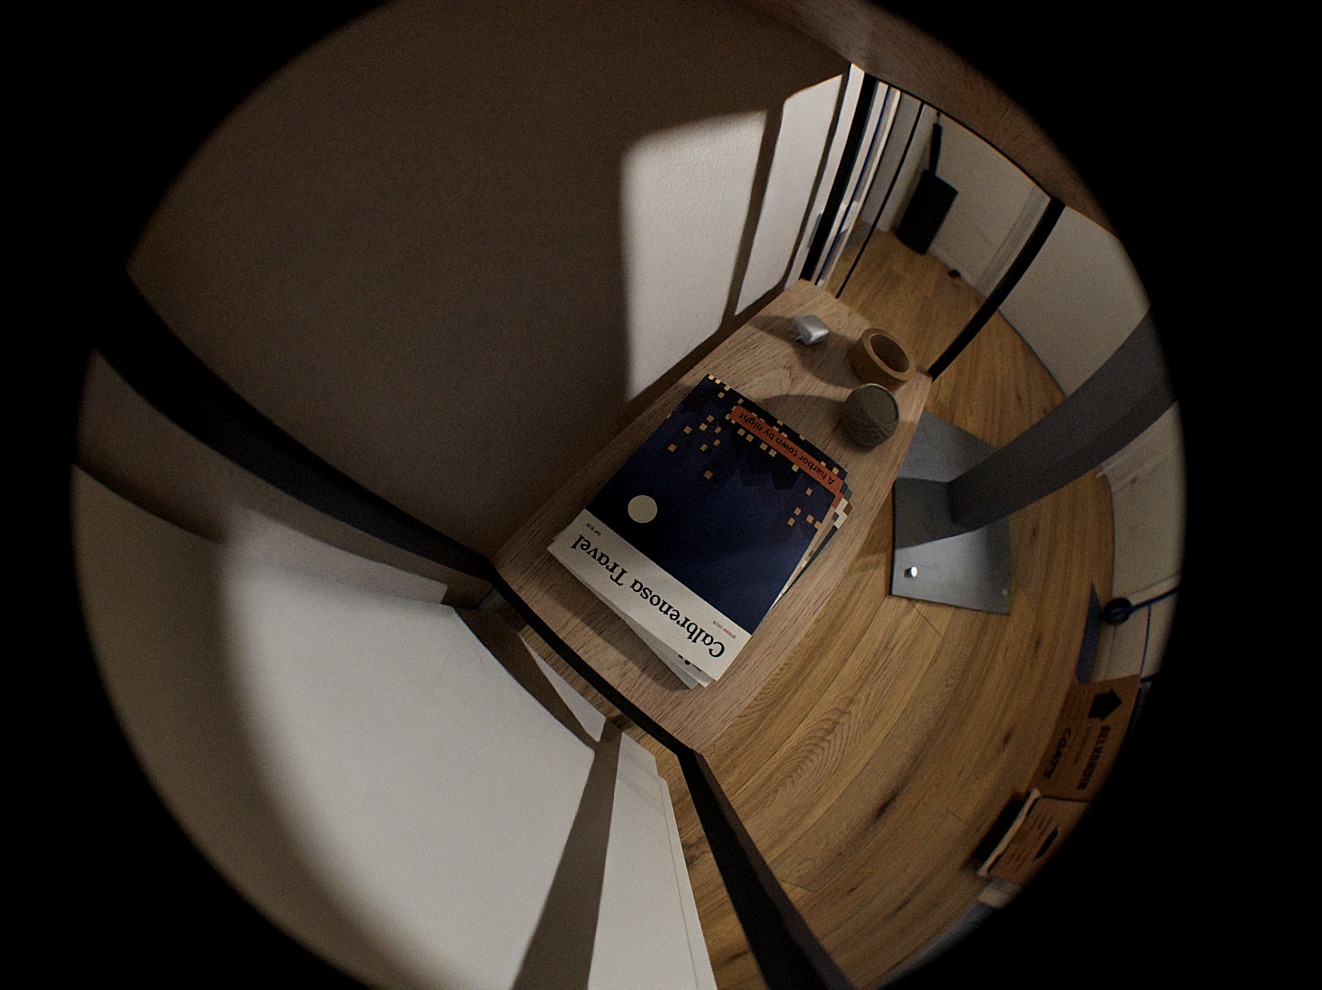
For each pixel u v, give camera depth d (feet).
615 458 1.356
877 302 2.742
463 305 0.584
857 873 1.079
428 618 1.033
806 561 1.178
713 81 0.414
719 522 1.200
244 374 0.292
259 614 0.354
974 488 1.706
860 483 1.309
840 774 1.449
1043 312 2.192
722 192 0.836
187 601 0.196
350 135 0.172
